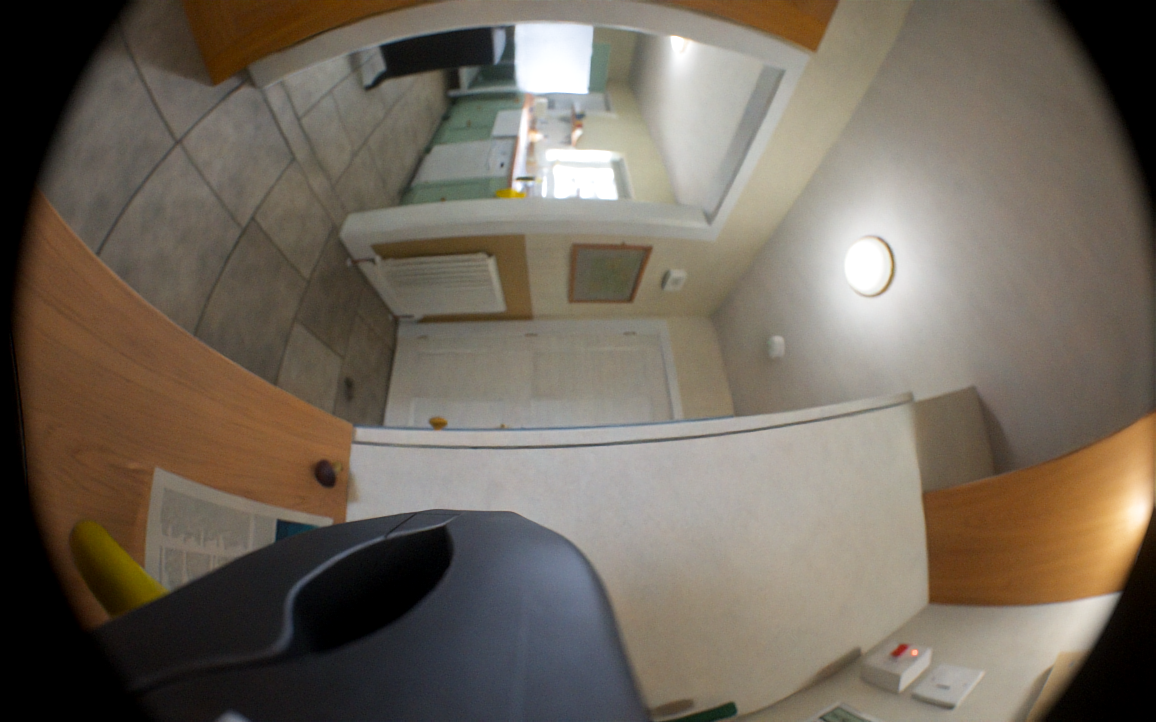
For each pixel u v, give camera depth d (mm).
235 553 146
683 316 2524
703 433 468
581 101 4987
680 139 2852
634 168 3337
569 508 396
